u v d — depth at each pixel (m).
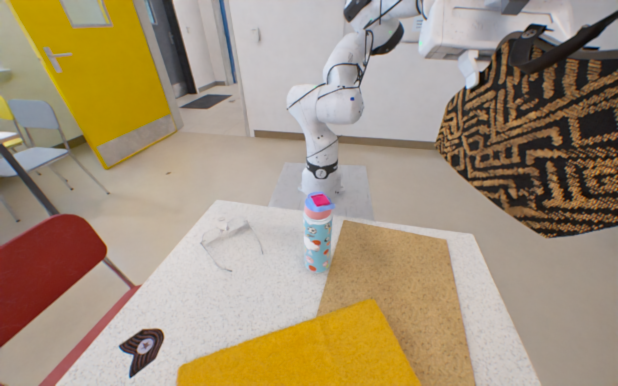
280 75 2.653
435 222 1.776
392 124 2.676
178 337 0.471
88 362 0.440
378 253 0.621
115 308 0.815
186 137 3.218
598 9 1.836
